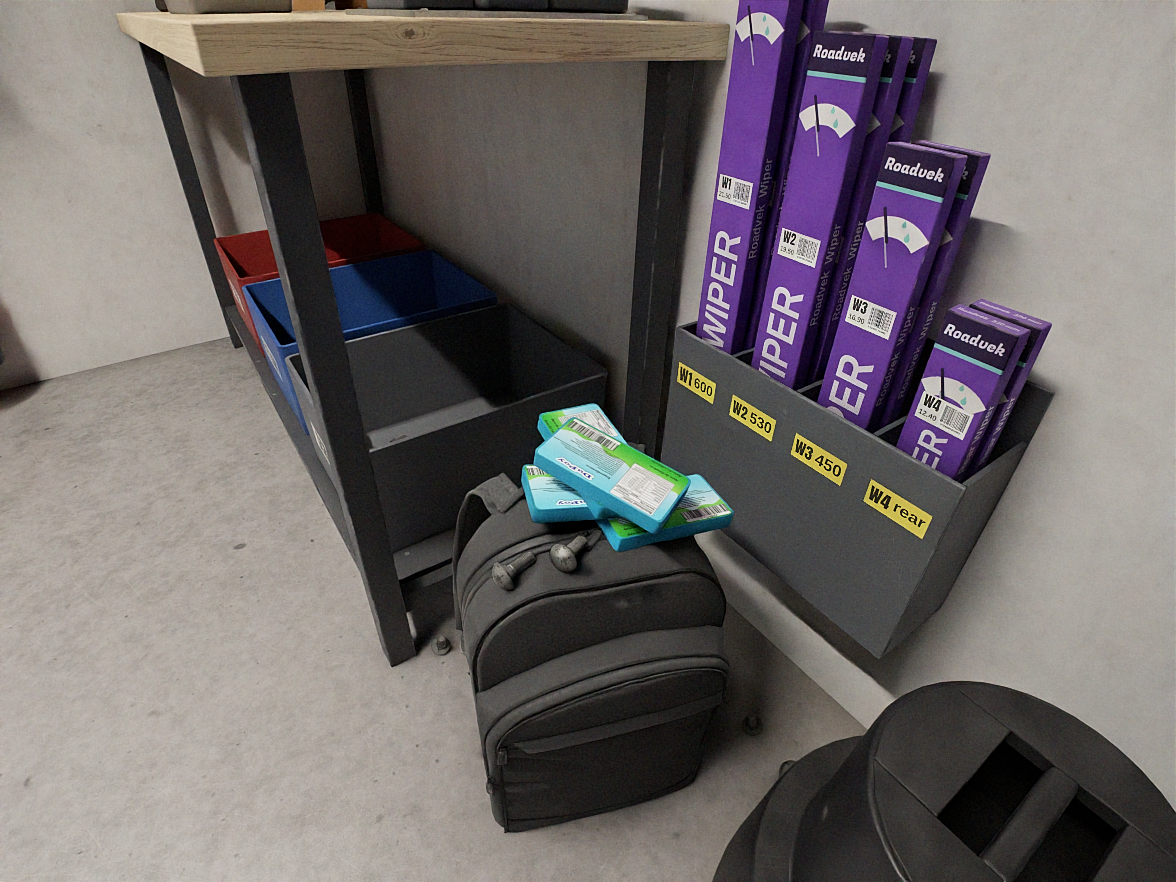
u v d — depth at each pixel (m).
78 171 1.561
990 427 0.572
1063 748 0.520
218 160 1.735
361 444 0.779
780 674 1.033
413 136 1.662
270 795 0.846
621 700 0.646
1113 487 0.571
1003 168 0.563
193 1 0.827
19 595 1.109
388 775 0.877
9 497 1.327
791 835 0.644
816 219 0.616
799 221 0.633
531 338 1.317
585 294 1.218
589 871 0.785
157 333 1.861
